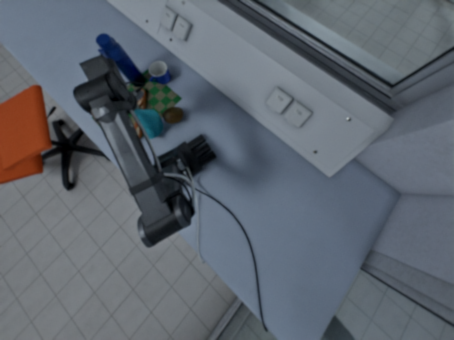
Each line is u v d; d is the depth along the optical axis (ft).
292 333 2.030
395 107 2.195
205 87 2.951
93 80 1.121
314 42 2.353
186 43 2.966
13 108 3.897
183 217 1.139
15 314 4.431
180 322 4.367
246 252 2.264
